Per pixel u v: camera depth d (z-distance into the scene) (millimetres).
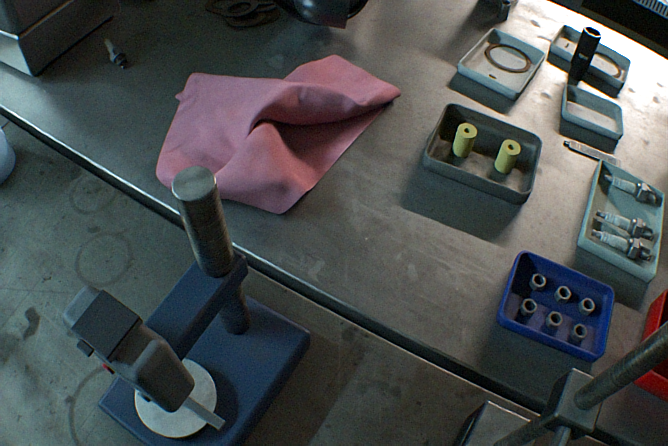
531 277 442
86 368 387
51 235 465
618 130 574
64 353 393
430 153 532
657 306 403
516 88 610
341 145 539
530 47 654
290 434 366
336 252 464
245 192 464
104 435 354
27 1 527
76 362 389
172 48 647
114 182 524
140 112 570
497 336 417
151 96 587
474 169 523
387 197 502
